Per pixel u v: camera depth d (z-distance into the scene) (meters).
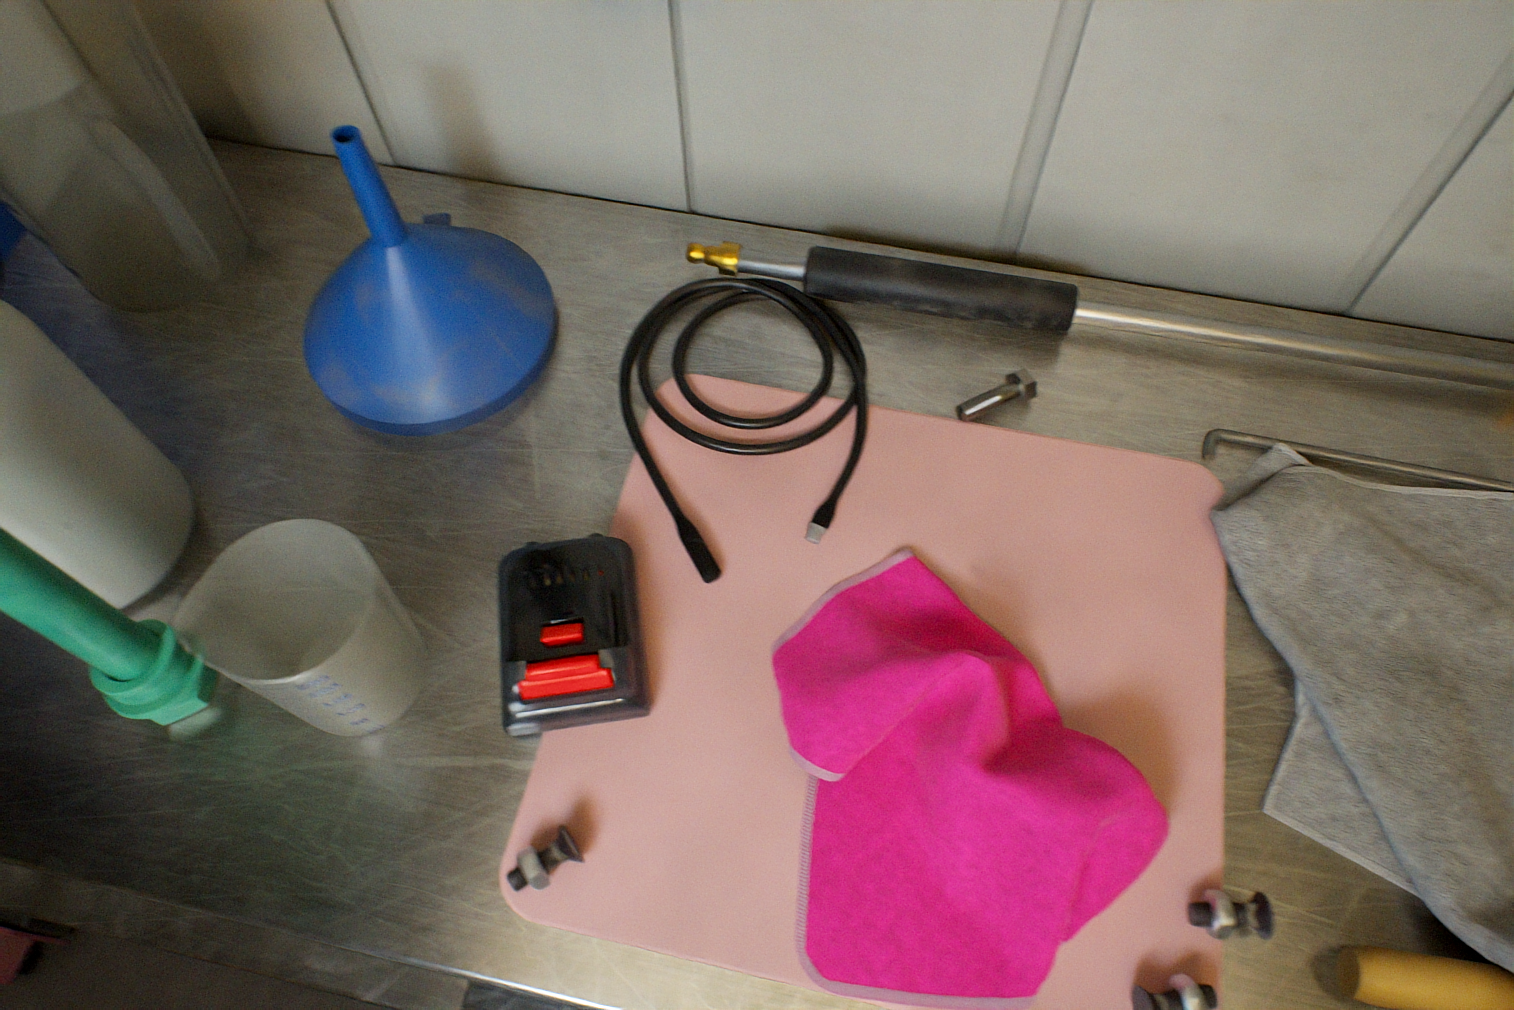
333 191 0.642
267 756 0.474
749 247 0.616
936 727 0.452
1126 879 0.424
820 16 0.500
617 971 0.429
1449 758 0.450
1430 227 0.528
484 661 0.494
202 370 0.578
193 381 0.575
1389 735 0.455
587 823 0.454
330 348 0.548
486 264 0.554
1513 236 0.522
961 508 0.526
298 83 0.614
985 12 0.479
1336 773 0.459
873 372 0.572
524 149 0.621
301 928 0.439
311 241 0.623
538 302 0.573
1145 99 0.500
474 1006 0.670
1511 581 0.502
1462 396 0.559
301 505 0.536
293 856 0.453
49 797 0.466
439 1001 0.463
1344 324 0.583
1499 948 0.402
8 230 0.797
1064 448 0.542
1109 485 0.531
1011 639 0.492
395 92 0.603
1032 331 0.584
